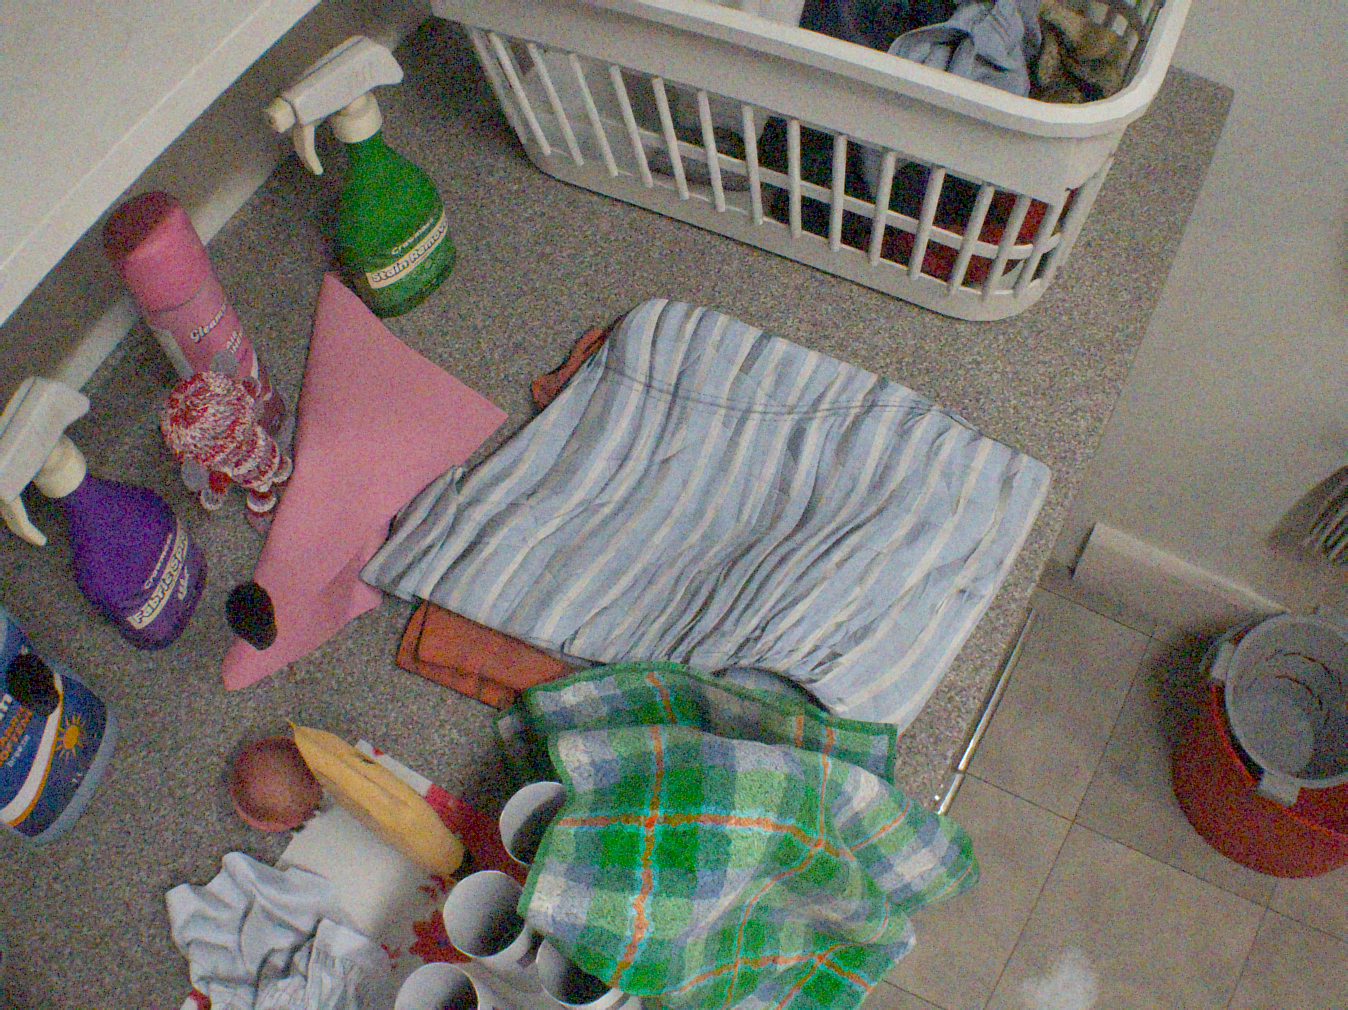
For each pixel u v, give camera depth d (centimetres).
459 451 85.5
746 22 70.3
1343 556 130.0
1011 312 87.7
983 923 151.7
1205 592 161.3
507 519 77.7
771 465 78.6
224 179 88.6
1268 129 103.2
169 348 76.1
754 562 71.3
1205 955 146.6
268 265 95.5
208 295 74.3
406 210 85.5
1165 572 163.0
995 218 89.3
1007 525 72.9
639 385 82.3
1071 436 83.7
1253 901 149.7
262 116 89.4
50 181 45.6
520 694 74.4
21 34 51.5
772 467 78.5
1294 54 95.5
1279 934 146.9
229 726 75.6
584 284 92.7
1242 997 143.0
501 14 81.0
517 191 98.2
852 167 85.4
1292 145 103.0
